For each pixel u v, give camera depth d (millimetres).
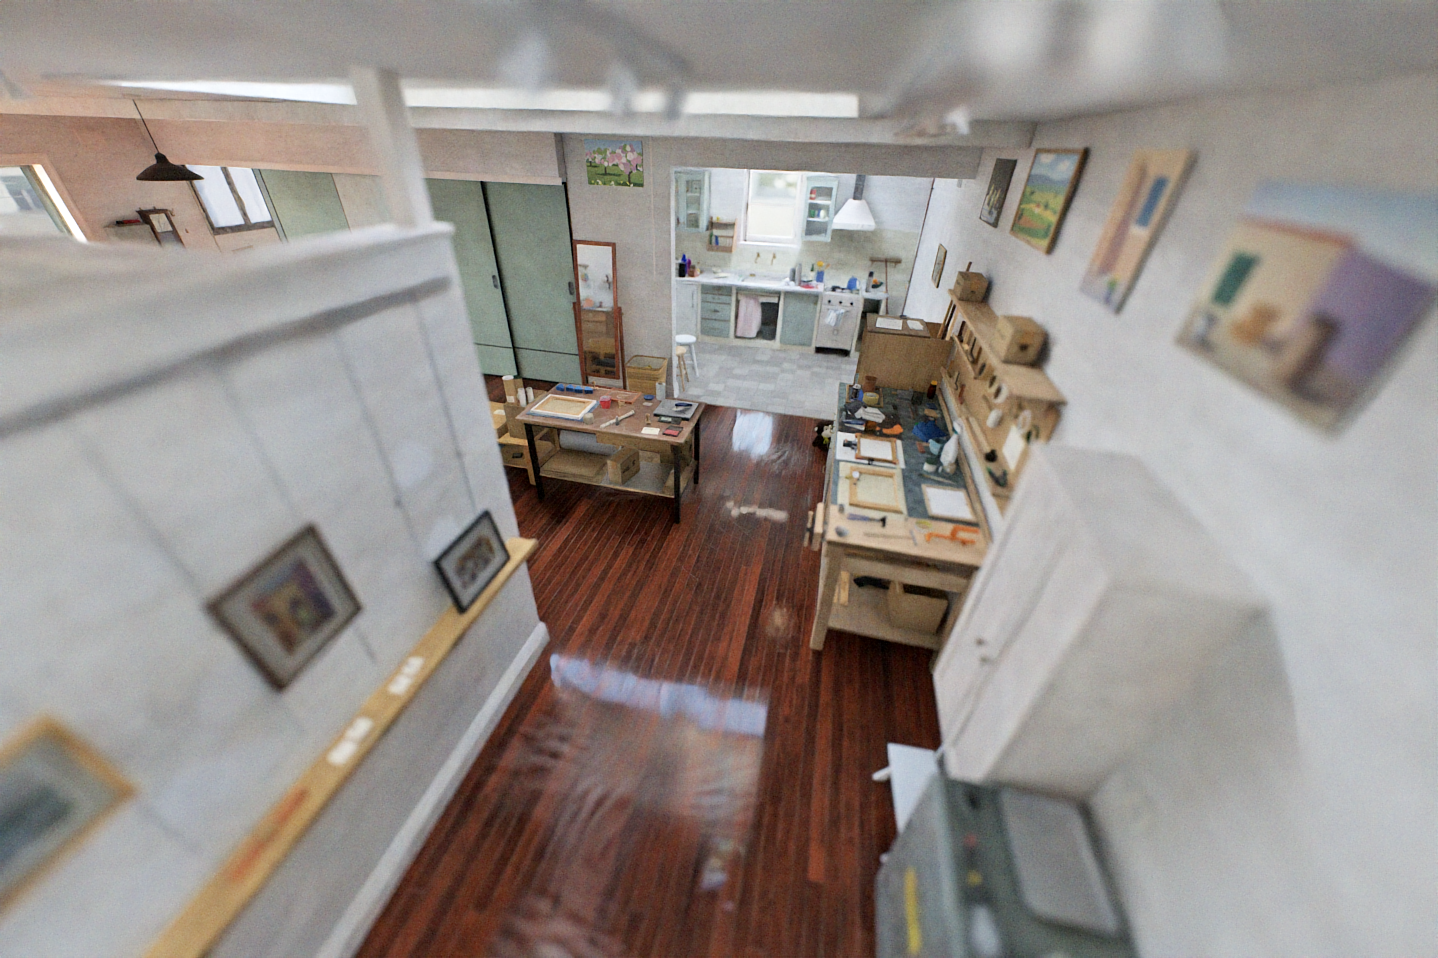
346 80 1858
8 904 942
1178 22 365
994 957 1214
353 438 1549
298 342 1343
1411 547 830
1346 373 955
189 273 1097
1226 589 1080
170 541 1135
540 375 6136
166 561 1134
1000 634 1639
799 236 7065
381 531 1709
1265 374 1128
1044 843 1416
